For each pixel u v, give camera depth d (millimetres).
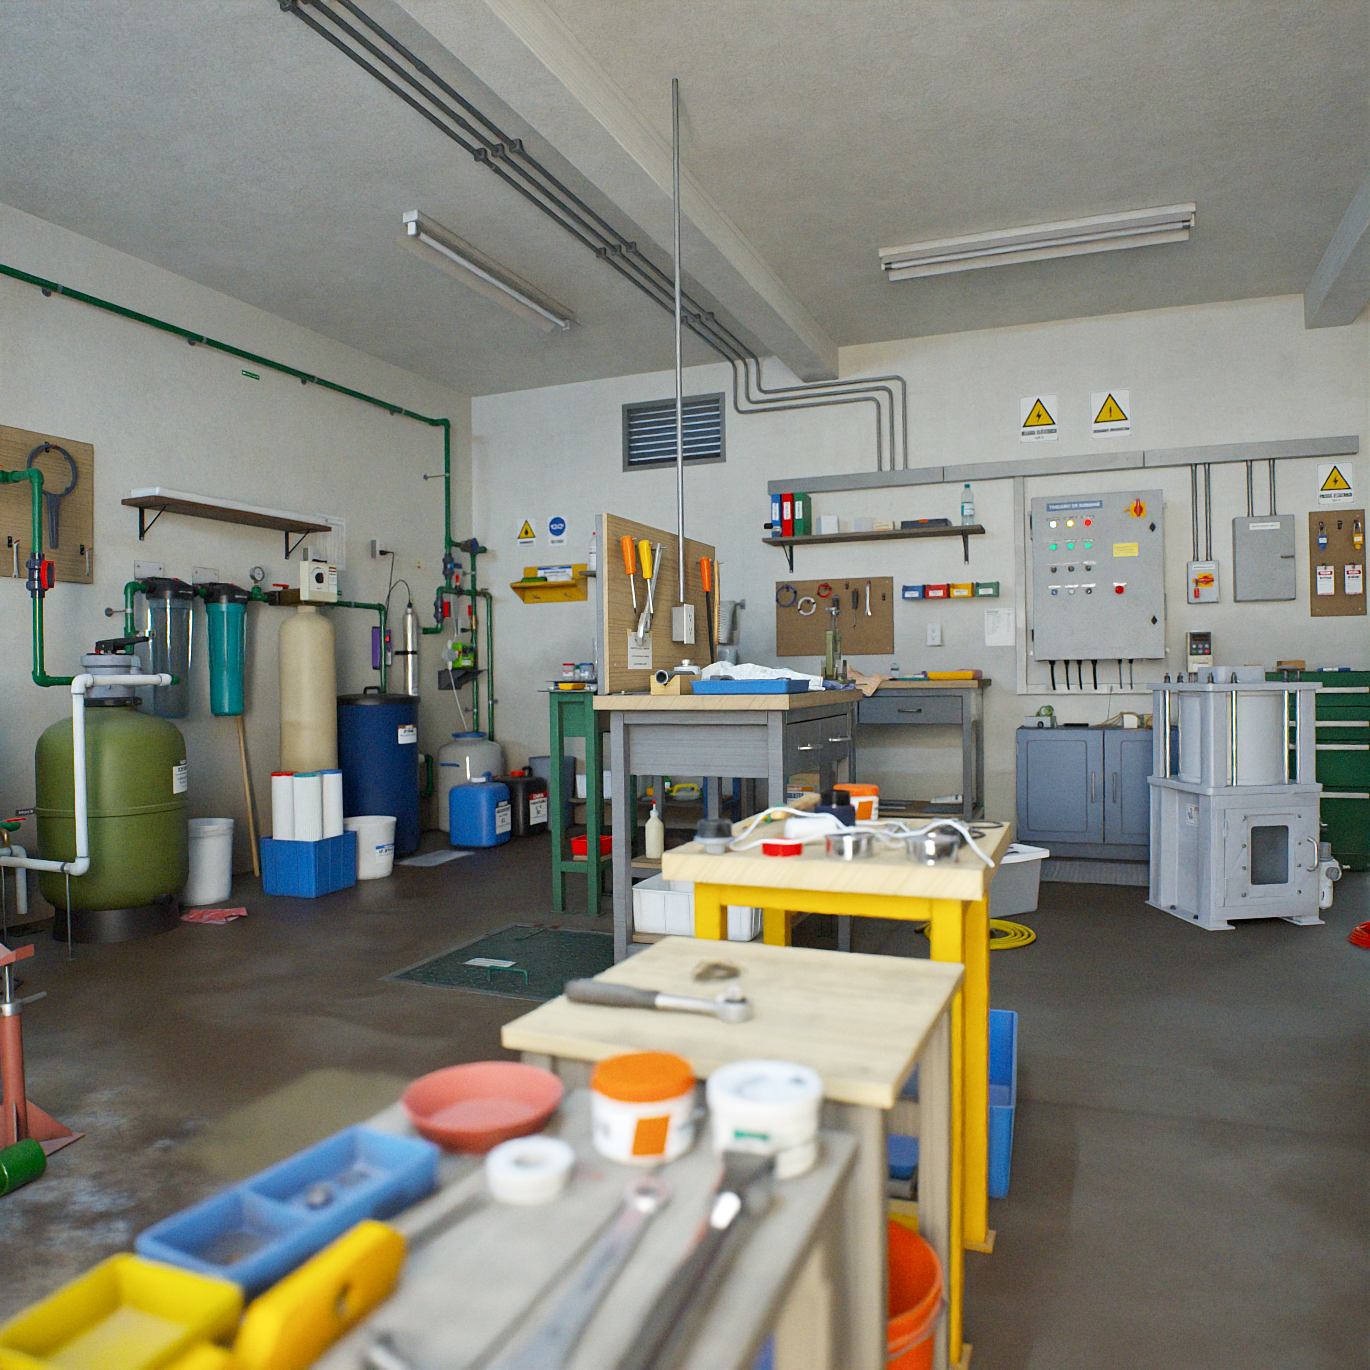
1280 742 3493
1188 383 4896
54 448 3761
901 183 3658
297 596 4657
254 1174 1792
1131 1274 1448
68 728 3404
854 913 1301
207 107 3046
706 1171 680
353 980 2993
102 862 3379
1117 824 4678
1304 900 3431
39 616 3335
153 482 4235
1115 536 4784
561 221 3879
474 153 3335
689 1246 539
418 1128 717
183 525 4381
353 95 3020
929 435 5376
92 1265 1486
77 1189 1719
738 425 5778
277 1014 2681
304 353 5069
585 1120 763
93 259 3951
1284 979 2832
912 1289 1086
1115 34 2749
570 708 3863
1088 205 3824
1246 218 3909
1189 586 4833
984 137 3327
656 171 3268
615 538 2643
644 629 2750
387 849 4579
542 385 6209
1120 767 4671
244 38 2711
